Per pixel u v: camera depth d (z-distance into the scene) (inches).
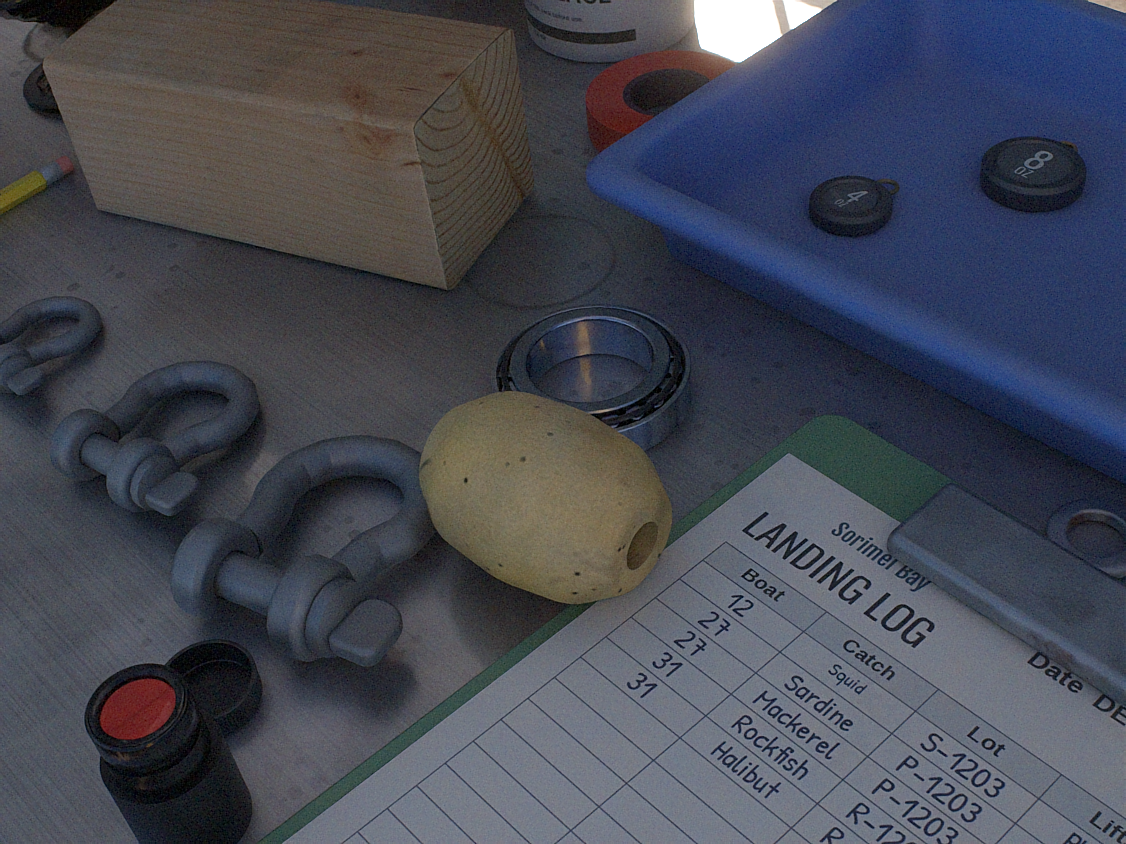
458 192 24.83
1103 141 26.56
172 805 16.73
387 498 21.98
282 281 26.22
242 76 24.72
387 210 24.64
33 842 18.17
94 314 25.53
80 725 19.45
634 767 17.88
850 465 21.27
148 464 21.60
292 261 26.63
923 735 17.76
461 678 19.40
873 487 20.91
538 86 30.23
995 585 18.75
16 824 18.39
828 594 19.52
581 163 27.98
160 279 26.67
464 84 24.13
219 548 19.79
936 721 17.89
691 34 31.18
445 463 19.29
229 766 17.41
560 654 19.26
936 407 22.18
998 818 16.83
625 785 17.70
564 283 25.33
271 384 24.18
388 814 17.74
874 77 28.35
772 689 18.50
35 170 29.26
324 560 19.43
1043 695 17.99
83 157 27.49
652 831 17.21
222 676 19.72
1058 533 19.77
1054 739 17.51
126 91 25.56
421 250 24.97
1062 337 22.80
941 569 19.10
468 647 19.77
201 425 22.61
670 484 21.59
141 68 25.39
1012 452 21.34
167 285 26.51
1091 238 24.53
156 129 25.92
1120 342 22.58
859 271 24.50
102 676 20.03
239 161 25.49
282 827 17.82
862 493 20.85
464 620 20.12
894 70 28.60
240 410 22.95
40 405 24.41
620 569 18.74
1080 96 27.17
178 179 26.63
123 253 27.40
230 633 20.37
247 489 22.43
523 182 27.00
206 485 22.59
